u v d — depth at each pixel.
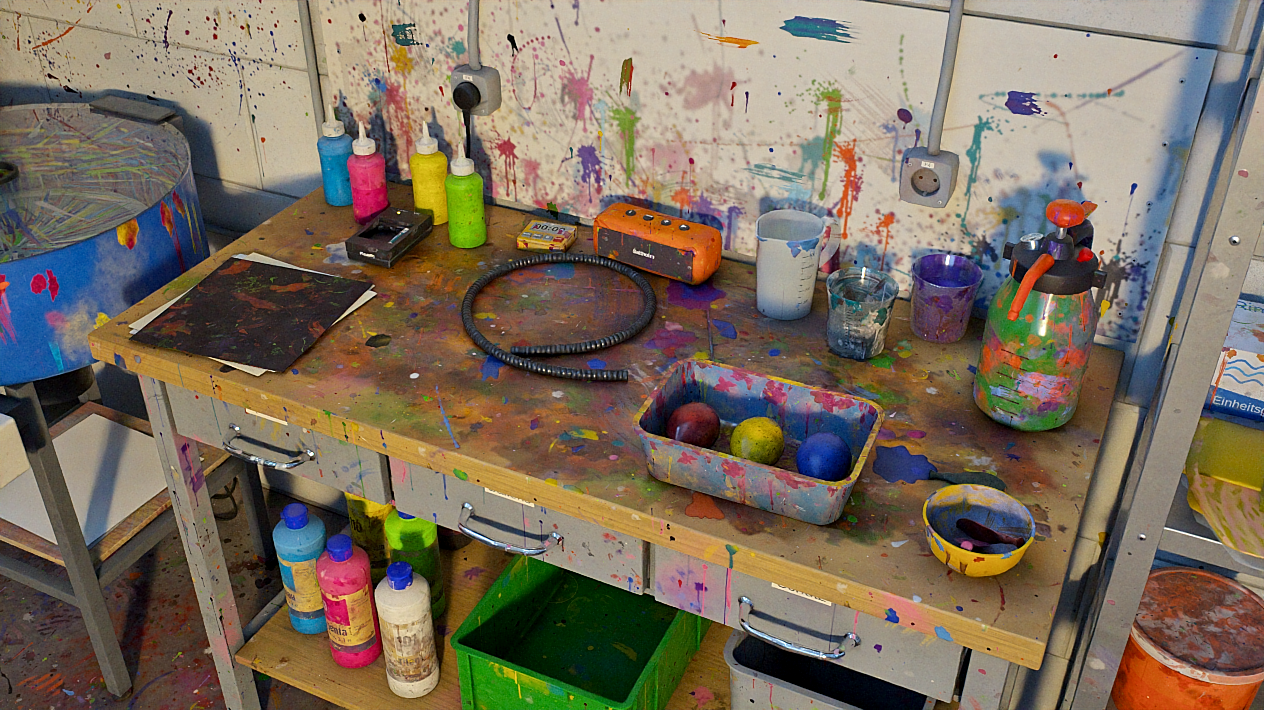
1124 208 1.551
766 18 1.635
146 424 2.447
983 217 1.641
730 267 1.830
